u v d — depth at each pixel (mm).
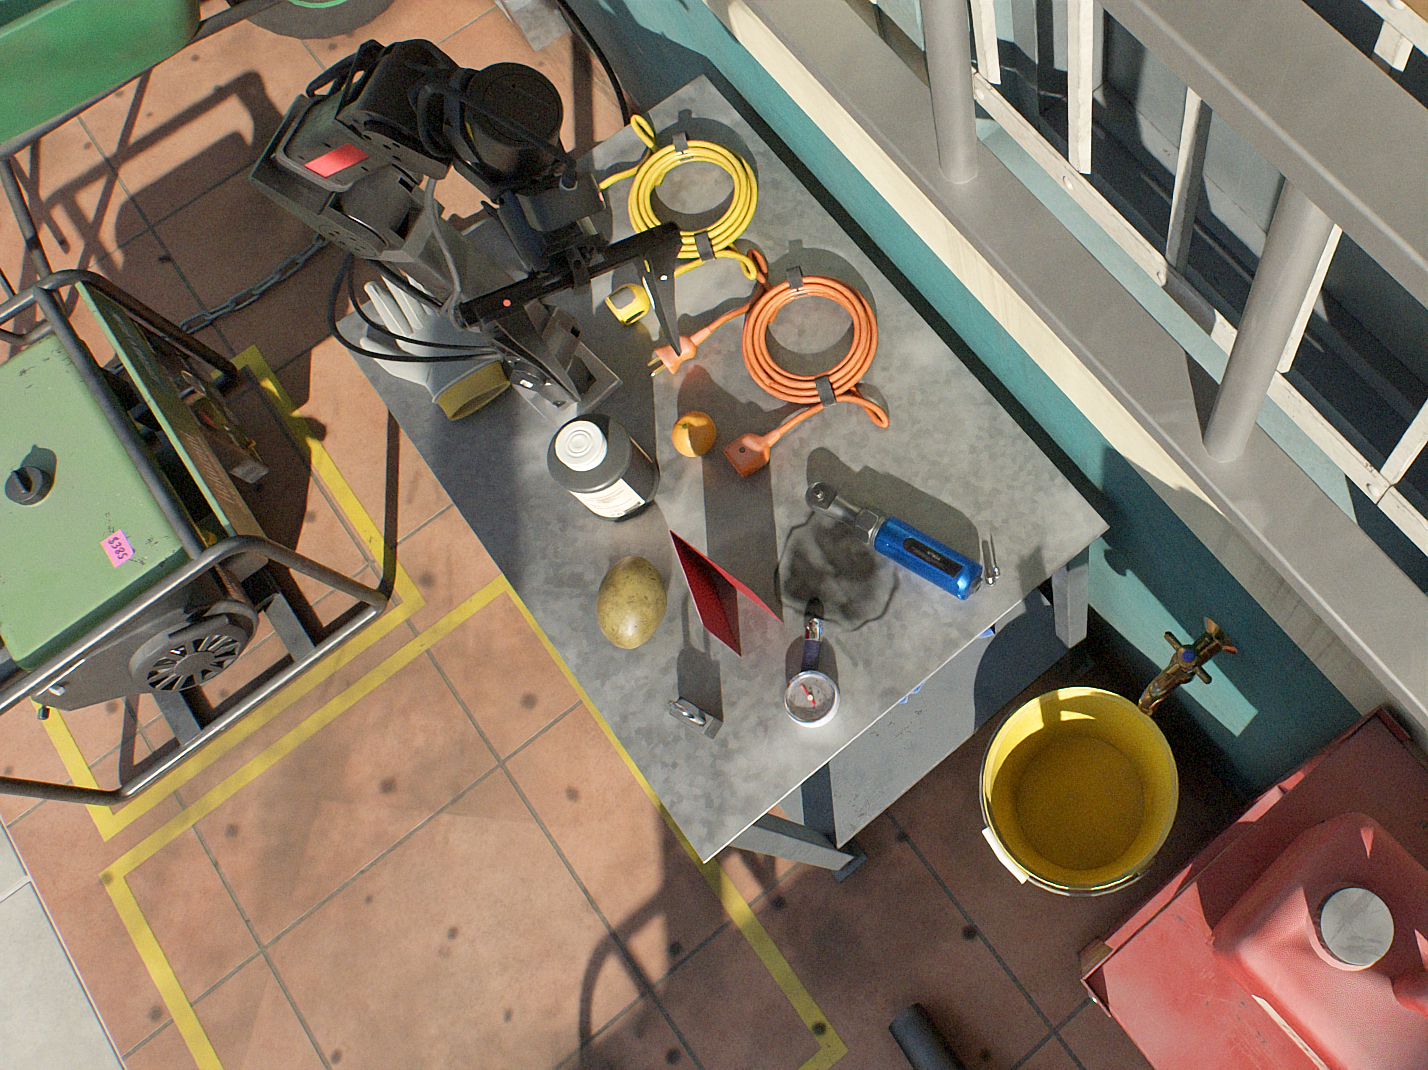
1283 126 492
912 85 918
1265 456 807
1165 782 1815
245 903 1992
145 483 1799
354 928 1972
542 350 892
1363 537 786
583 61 2538
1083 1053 1870
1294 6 514
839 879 1966
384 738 2075
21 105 2053
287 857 2014
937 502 1376
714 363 1446
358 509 2218
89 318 2376
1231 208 1029
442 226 1144
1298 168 495
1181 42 509
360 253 1103
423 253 1130
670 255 925
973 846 1979
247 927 1979
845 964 1926
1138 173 1082
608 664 1328
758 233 1504
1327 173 484
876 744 1867
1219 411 751
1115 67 1049
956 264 1284
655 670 1323
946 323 1495
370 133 864
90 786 2066
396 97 857
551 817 2020
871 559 1356
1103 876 1791
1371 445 988
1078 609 1674
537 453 1415
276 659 2129
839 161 1411
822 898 1961
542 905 1973
